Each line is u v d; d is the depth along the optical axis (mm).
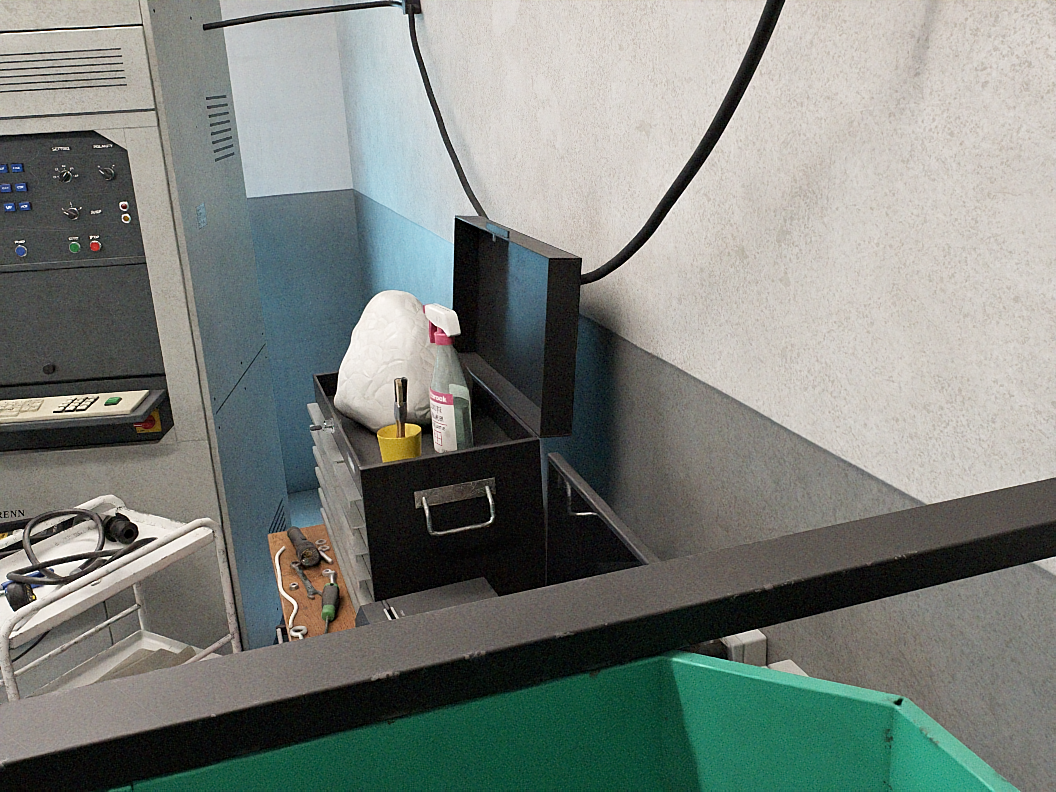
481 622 595
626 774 620
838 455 1220
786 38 1195
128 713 527
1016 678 988
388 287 3981
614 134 1707
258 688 542
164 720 519
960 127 951
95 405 2507
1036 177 875
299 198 4401
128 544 2271
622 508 1927
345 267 4545
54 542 2287
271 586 3212
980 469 993
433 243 3118
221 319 2825
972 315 973
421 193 3175
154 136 2435
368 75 3725
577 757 604
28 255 2531
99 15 2359
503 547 1782
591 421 2018
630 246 1435
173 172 2475
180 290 2549
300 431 4682
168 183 2484
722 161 1379
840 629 1272
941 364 1024
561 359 1721
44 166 2471
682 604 602
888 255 1077
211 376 2675
